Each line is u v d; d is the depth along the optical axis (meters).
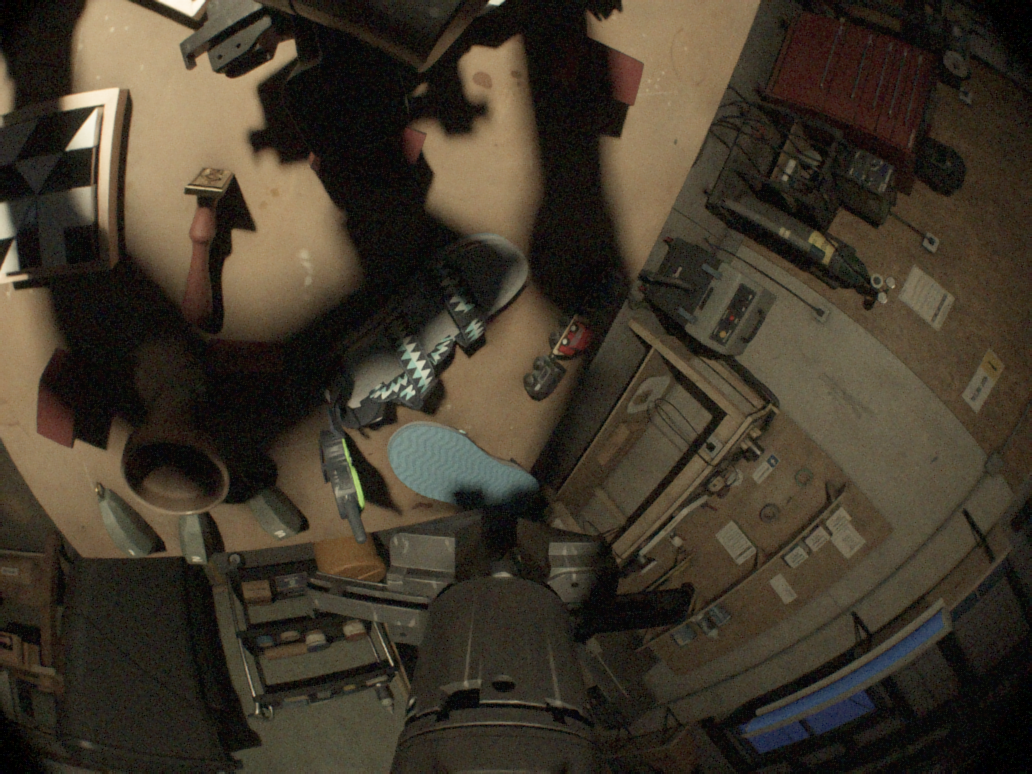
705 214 1.780
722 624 1.822
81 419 0.213
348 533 0.596
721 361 2.097
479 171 0.325
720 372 2.037
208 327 0.276
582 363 0.613
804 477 1.631
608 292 0.466
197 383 0.299
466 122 0.285
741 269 1.940
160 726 0.436
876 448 1.297
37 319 0.146
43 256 0.116
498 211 0.364
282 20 0.098
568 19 0.245
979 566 0.557
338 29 0.061
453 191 0.327
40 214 0.099
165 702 0.530
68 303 0.167
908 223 1.018
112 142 0.122
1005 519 0.555
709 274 1.510
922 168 0.775
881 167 0.836
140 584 0.799
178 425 0.234
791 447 1.708
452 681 0.077
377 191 0.291
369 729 1.416
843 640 1.238
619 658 2.289
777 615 1.637
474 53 0.242
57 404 0.164
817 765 1.006
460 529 0.161
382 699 1.478
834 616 1.336
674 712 2.122
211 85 0.157
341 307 0.345
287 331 0.328
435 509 0.683
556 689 0.076
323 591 0.138
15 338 0.131
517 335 0.496
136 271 0.204
